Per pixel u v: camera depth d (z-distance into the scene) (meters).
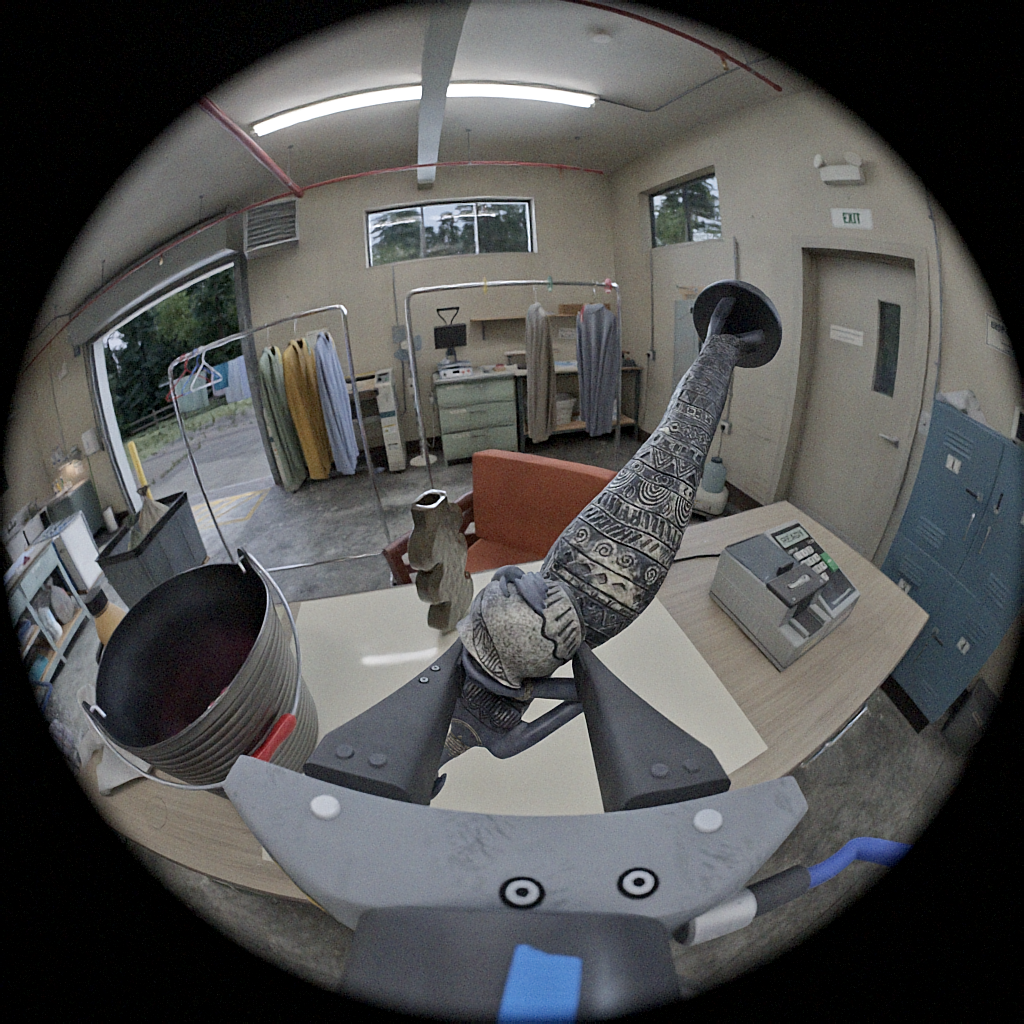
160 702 0.302
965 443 0.561
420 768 0.068
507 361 3.847
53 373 1.617
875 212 0.712
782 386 1.943
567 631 0.117
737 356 0.211
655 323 3.188
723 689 0.452
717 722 0.406
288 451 1.639
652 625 0.589
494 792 0.358
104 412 2.420
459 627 0.127
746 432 2.400
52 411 1.838
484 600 0.124
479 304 3.472
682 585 0.671
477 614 0.122
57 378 1.706
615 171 2.794
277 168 1.294
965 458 0.573
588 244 3.364
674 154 1.919
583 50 0.787
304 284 2.855
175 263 1.872
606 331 1.701
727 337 0.209
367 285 3.070
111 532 2.826
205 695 0.404
